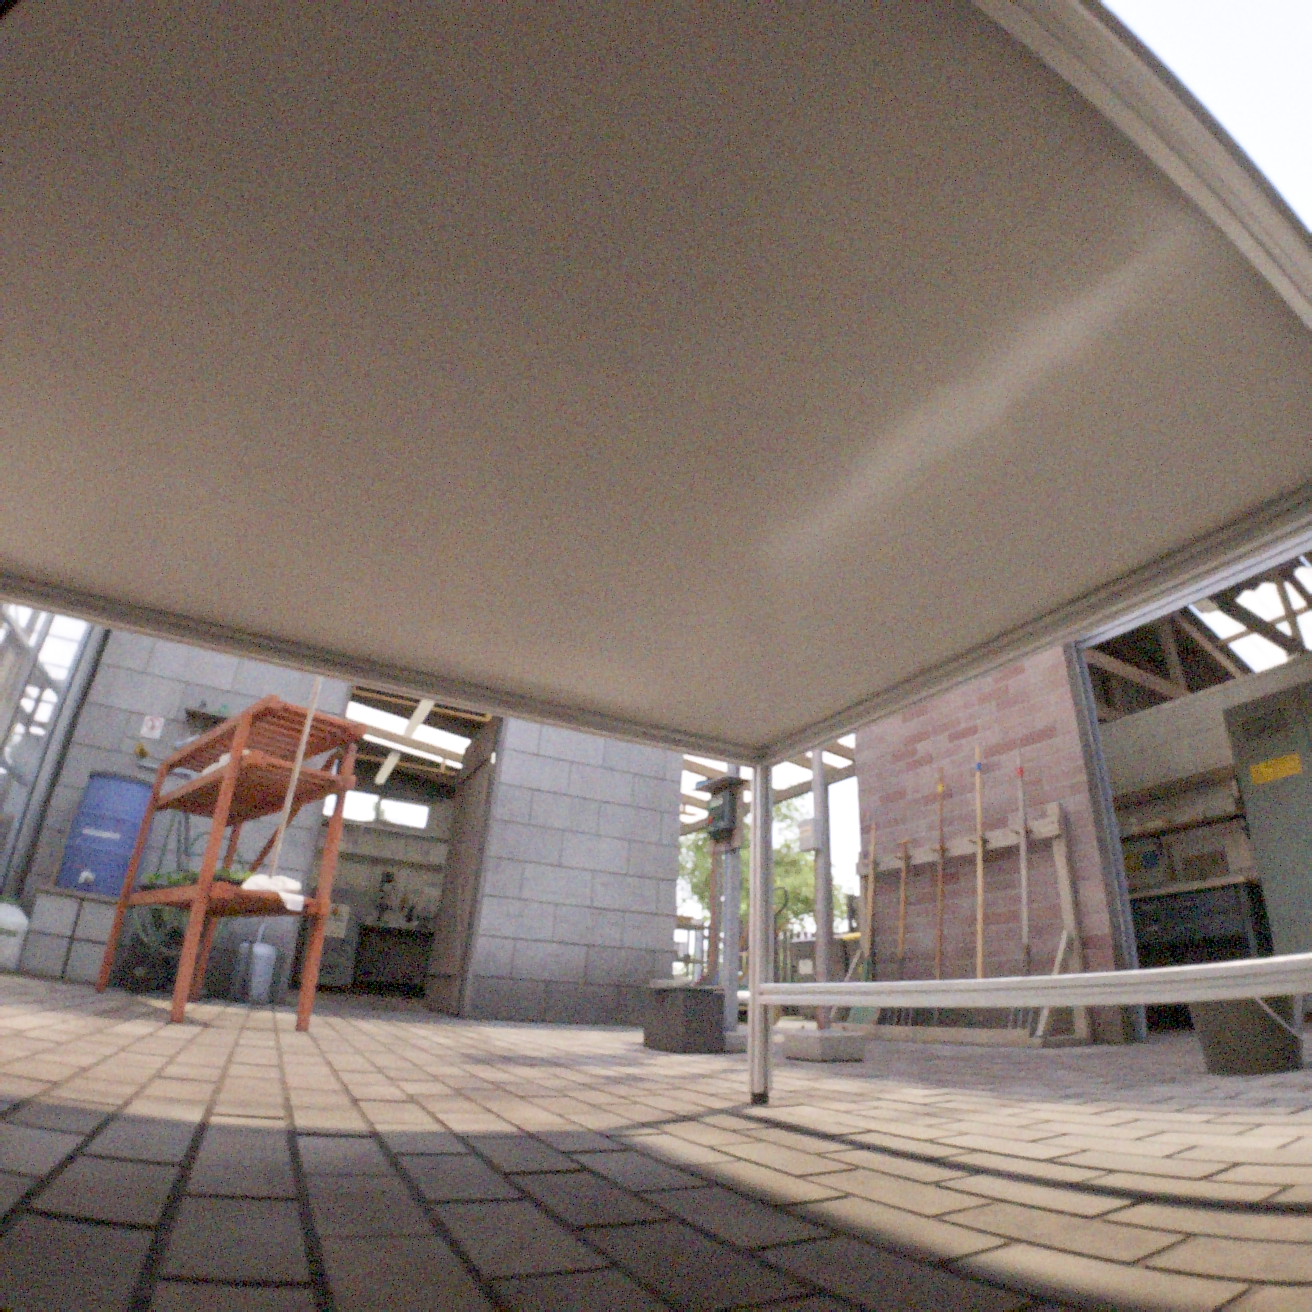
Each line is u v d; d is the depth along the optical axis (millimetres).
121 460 776
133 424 722
